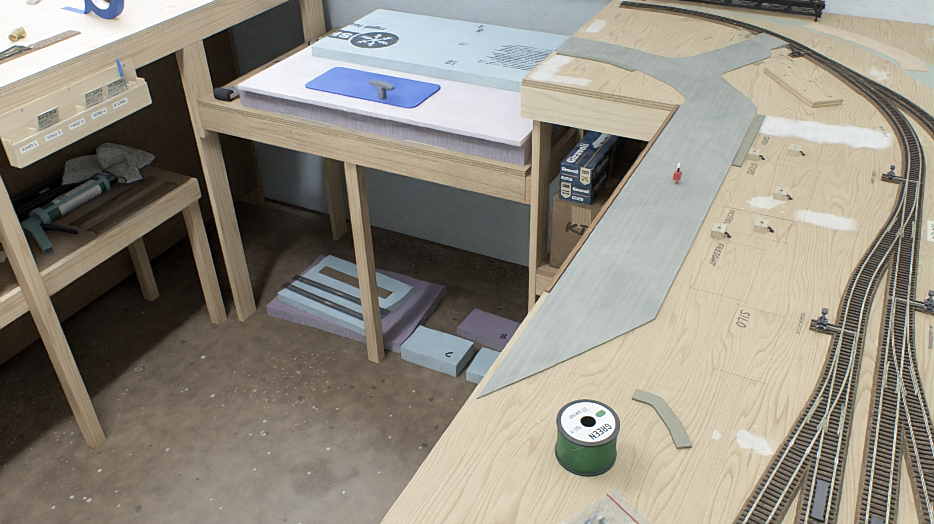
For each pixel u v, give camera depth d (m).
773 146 1.437
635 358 0.979
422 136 1.995
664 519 0.785
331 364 2.544
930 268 1.121
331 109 2.085
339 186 3.061
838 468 0.824
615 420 0.832
